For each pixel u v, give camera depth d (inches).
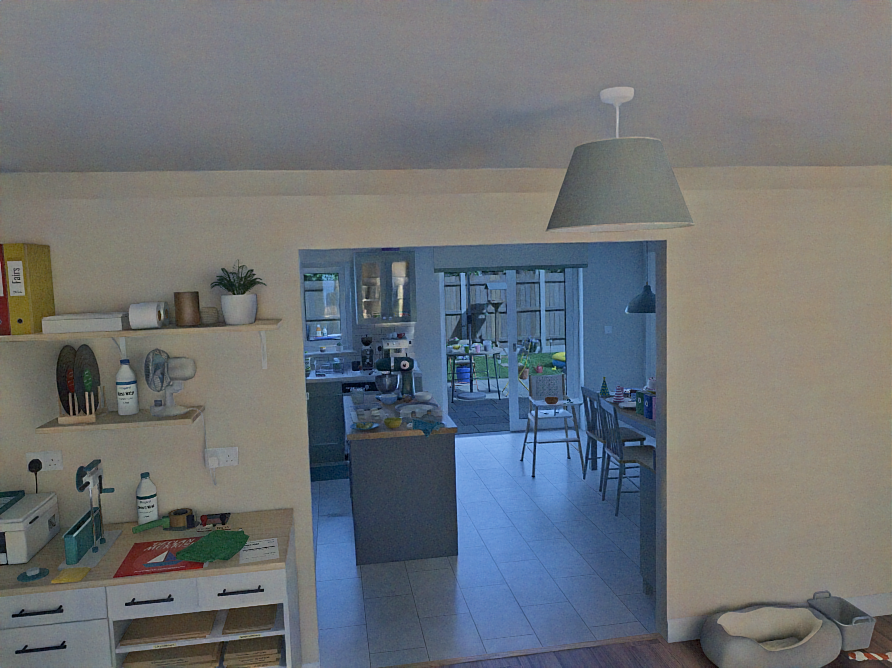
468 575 172.74
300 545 125.78
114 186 113.76
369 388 276.06
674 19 49.24
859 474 143.90
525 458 275.78
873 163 130.63
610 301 314.45
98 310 116.49
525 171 122.89
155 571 98.82
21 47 50.76
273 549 105.80
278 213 119.91
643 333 317.93
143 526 113.25
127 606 98.58
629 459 208.25
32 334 105.20
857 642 134.36
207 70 57.95
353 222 122.16
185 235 117.71
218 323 116.31
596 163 65.84
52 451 116.99
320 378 271.76
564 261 307.65
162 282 117.78
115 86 61.90
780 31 52.57
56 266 114.79
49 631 97.11
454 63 58.19
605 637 142.14
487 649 139.07
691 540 138.82
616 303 315.01
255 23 47.42
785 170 131.50
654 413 208.15
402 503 181.00
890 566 147.20
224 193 117.60
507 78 63.37
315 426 274.81
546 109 76.54
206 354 120.04
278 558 102.46
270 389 122.38
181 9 44.51
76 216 114.61
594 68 61.01
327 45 52.52
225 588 100.65
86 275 115.69
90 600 97.66
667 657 134.25
